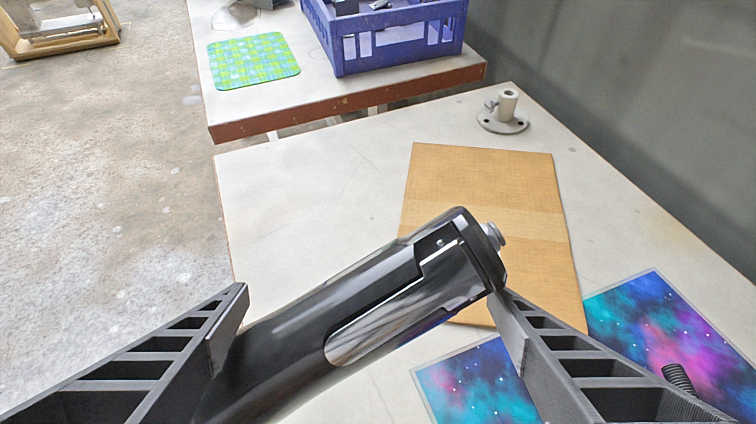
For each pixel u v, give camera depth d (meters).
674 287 0.435
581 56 0.606
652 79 0.511
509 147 0.606
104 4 2.519
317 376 0.122
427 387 0.370
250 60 0.804
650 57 0.505
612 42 0.549
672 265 0.459
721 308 0.421
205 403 0.121
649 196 0.567
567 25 0.613
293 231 0.505
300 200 0.541
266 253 0.483
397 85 0.744
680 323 0.407
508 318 0.122
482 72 0.799
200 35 0.890
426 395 0.366
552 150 0.600
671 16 0.467
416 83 0.757
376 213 0.522
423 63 0.785
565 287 0.434
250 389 0.121
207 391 0.122
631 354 0.387
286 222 0.515
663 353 0.387
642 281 0.441
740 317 0.414
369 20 0.690
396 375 0.382
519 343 0.113
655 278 0.443
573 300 0.422
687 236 0.486
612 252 0.473
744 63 0.413
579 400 0.084
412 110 0.678
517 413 0.354
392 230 0.502
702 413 0.082
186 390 0.096
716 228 0.491
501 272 0.117
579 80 0.623
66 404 0.086
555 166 0.576
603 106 0.595
